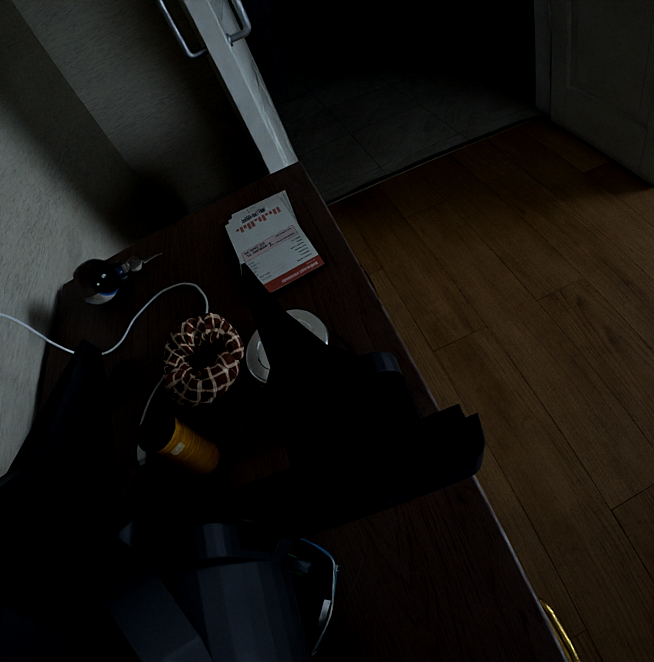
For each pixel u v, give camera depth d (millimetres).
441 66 2462
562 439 1007
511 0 1633
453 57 2506
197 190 1559
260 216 626
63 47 1028
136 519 86
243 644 73
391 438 82
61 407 131
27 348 592
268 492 90
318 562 286
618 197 1408
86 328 615
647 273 1194
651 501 845
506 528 929
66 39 1014
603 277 1239
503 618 260
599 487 909
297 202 630
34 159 800
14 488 103
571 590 800
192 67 1221
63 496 120
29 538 103
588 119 1537
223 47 686
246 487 104
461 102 2110
